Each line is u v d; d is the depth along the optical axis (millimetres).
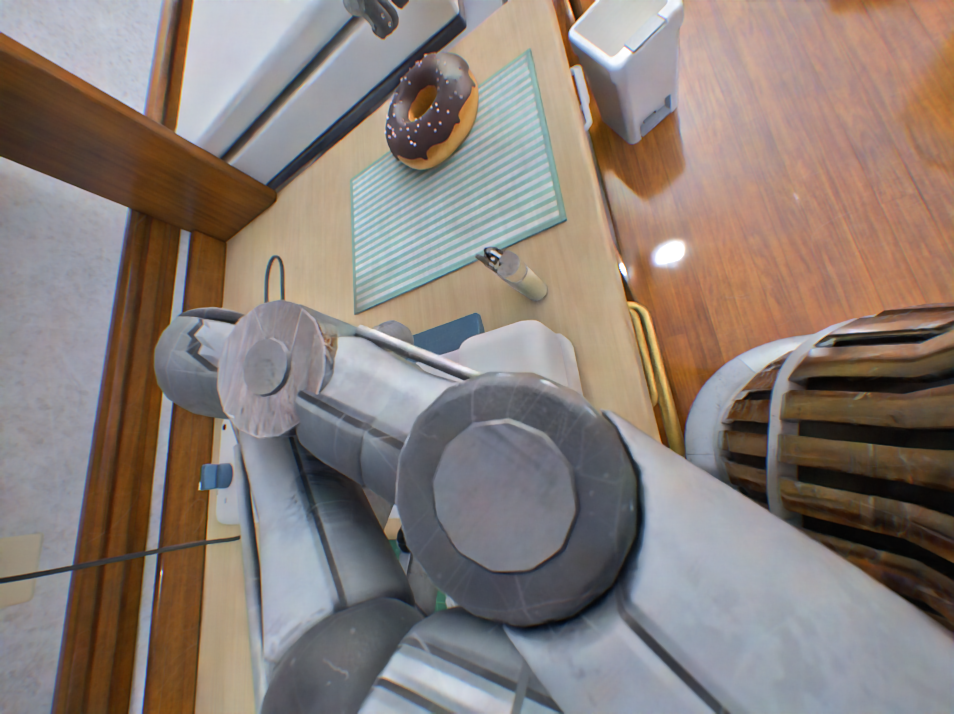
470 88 311
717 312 973
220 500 339
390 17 264
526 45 322
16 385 408
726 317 960
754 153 984
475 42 359
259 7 434
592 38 954
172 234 573
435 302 333
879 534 254
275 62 402
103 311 487
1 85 348
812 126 923
